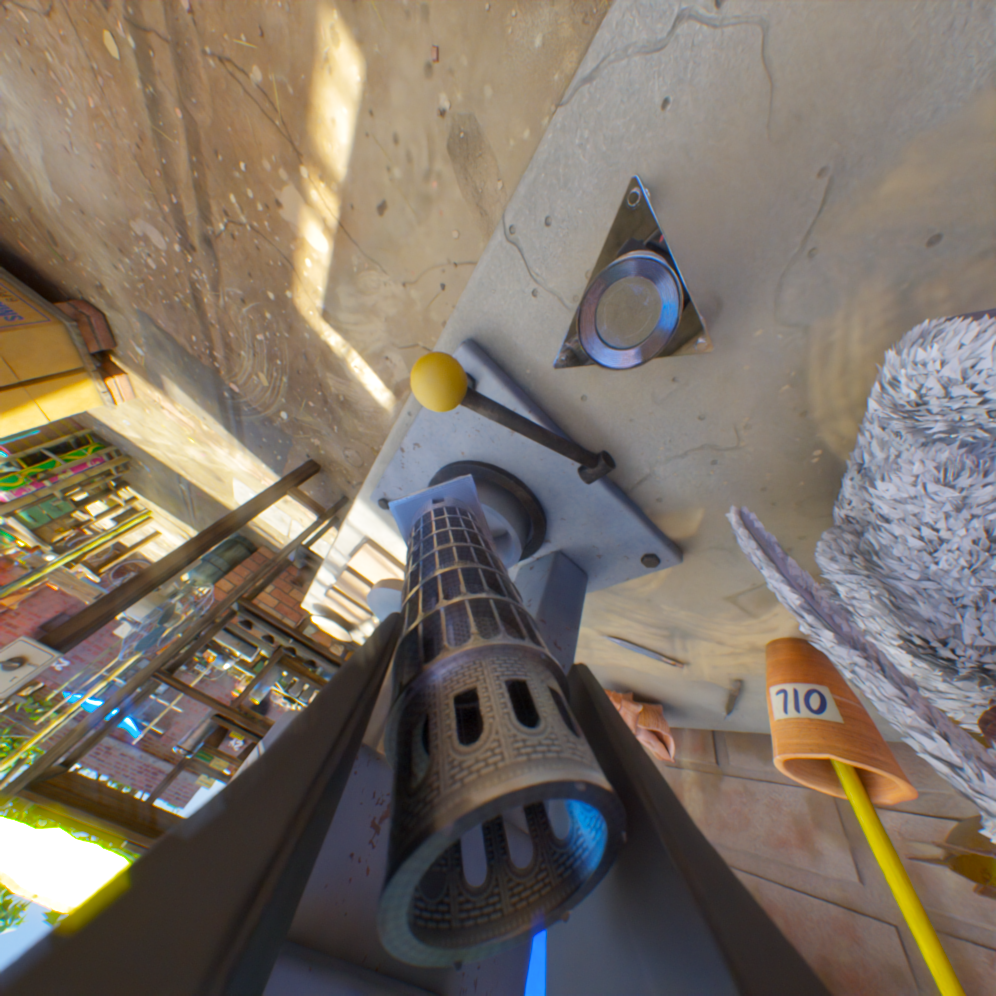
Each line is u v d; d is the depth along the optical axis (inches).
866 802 9.08
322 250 40.44
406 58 27.24
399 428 11.70
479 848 5.97
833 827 13.88
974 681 4.91
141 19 31.78
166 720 245.32
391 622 2.02
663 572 11.73
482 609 2.26
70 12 33.46
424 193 32.93
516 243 6.86
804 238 5.41
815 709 9.48
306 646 63.00
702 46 4.58
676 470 8.97
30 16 34.98
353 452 65.29
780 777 16.17
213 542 54.81
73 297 64.37
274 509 97.10
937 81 4.16
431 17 25.33
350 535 18.86
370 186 34.19
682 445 8.45
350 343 48.16
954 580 4.59
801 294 5.86
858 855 13.01
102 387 72.51
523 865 6.28
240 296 49.66
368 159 32.72
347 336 47.56
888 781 8.95
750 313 6.27
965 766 3.60
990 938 10.21
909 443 5.46
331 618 31.04
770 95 4.65
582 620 15.94
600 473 8.23
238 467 87.49
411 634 2.13
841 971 11.66
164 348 64.55
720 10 4.36
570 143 5.64
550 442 7.21
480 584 2.76
